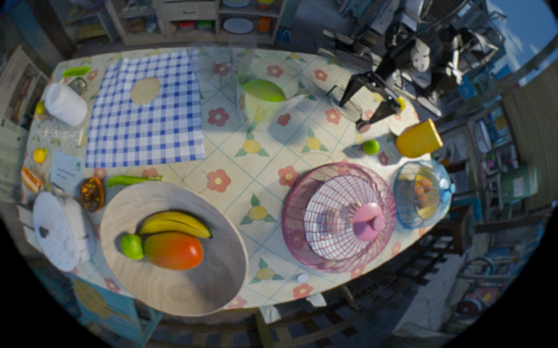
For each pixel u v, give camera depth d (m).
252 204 0.342
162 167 0.327
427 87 0.639
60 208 0.123
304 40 1.892
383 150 0.493
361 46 0.581
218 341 0.344
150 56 0.449
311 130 0.464
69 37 0.876
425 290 0.686
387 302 0.455
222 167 0.365
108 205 0.185
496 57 1.681
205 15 1.234
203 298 0.168
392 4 0.395
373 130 0.521
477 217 0.524
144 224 0.226
